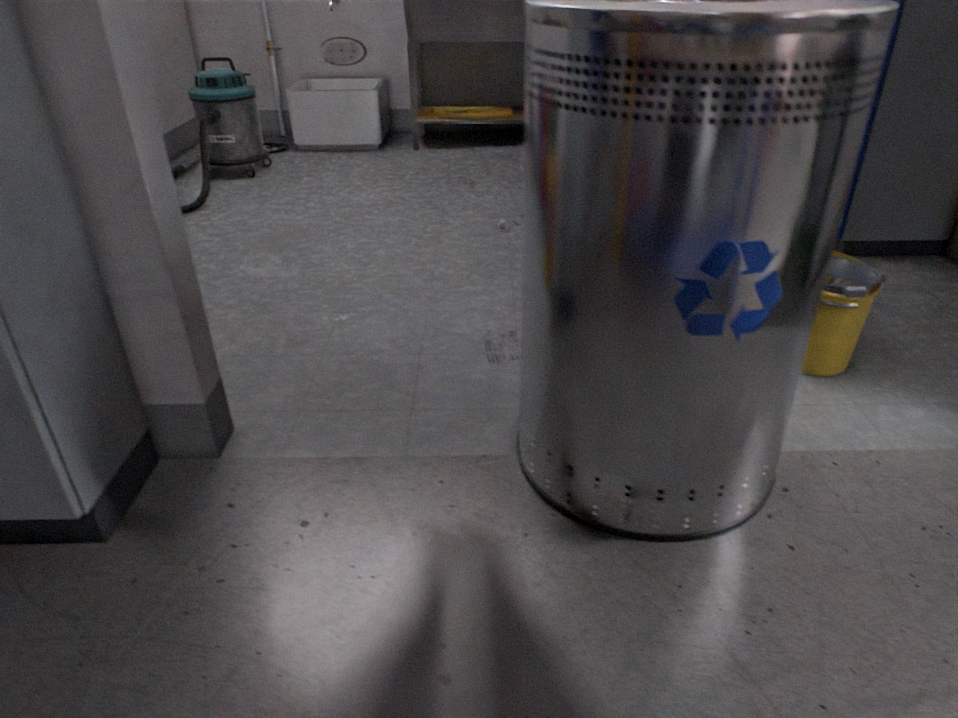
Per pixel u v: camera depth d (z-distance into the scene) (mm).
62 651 1202
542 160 1196
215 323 2283
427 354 2099
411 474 1611
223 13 4362
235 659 1187
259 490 1564
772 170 1038
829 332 1898
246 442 1720
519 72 4570
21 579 1342
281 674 1162
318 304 2405
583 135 1093
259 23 4395
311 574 1350
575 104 1083
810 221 1117
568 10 1030
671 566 1365
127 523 1474
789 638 1220
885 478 1593
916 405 1851
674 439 1290
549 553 1396
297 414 1825
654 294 1151
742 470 1367
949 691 1130
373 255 2800
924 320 2284
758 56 951
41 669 1171
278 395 1905
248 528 1460
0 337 1128
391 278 2598
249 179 3773
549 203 1210
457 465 1639
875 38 1013
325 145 4315
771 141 1014
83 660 1186
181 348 1509
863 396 1890
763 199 1060
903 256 2772
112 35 1209
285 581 1335
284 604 1288
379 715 79
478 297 2450
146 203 1342
